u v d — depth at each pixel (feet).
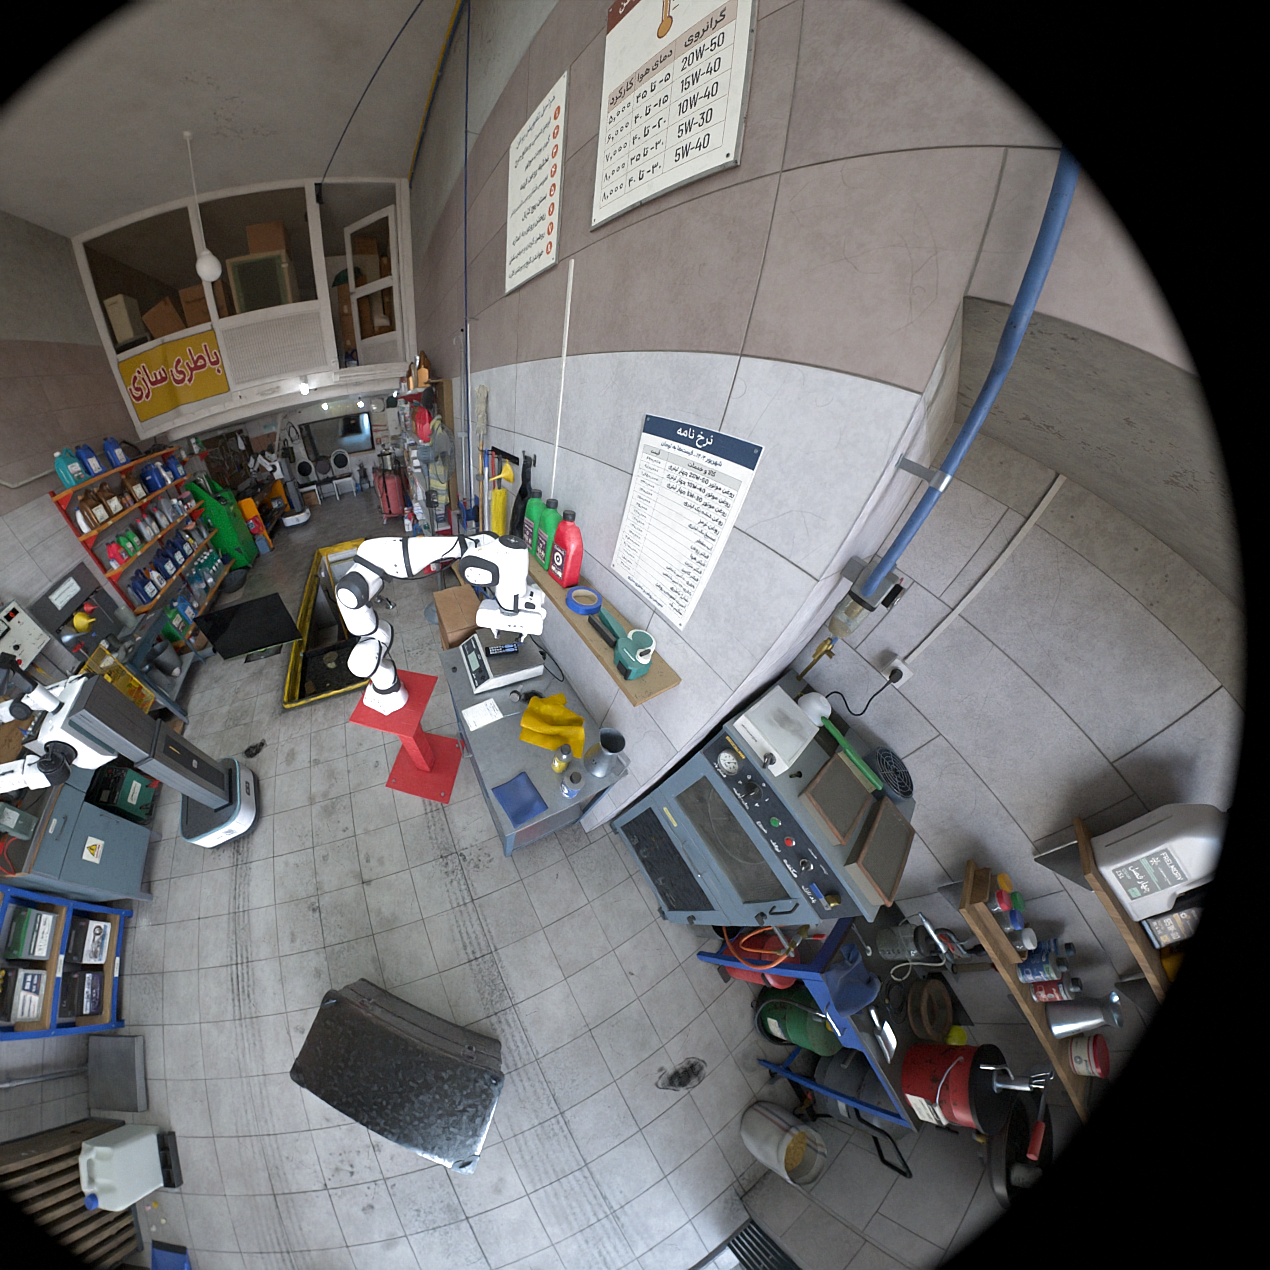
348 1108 1.415
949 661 1.329
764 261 0.686
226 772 4.455
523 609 2.691
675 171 0.661
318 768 5.760
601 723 3.745
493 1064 2.137
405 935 3.779
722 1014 2.715
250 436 14.177
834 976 1.411
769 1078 1.783
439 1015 2.949
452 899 4.286
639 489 2.130
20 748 1.884
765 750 2.077
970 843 1.035
